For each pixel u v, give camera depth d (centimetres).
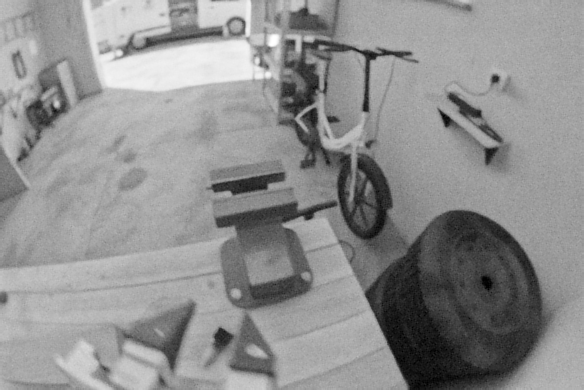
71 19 185.8
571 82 36.7
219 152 199.0
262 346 11.3
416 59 108.9
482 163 86.2
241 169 36.5
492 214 84.1
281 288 32.3
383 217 114.5
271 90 273.9
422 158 124.5
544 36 39.9
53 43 192.0
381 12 120.9
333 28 177.6
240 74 349.0
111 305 28.3
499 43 60.4
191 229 141.3
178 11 526.2
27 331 17.2
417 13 95.3
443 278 55.9
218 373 25.2
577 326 26.8
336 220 159.2
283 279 29.9
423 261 60.9
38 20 140.0
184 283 34.2
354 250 143.5
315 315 33.4
